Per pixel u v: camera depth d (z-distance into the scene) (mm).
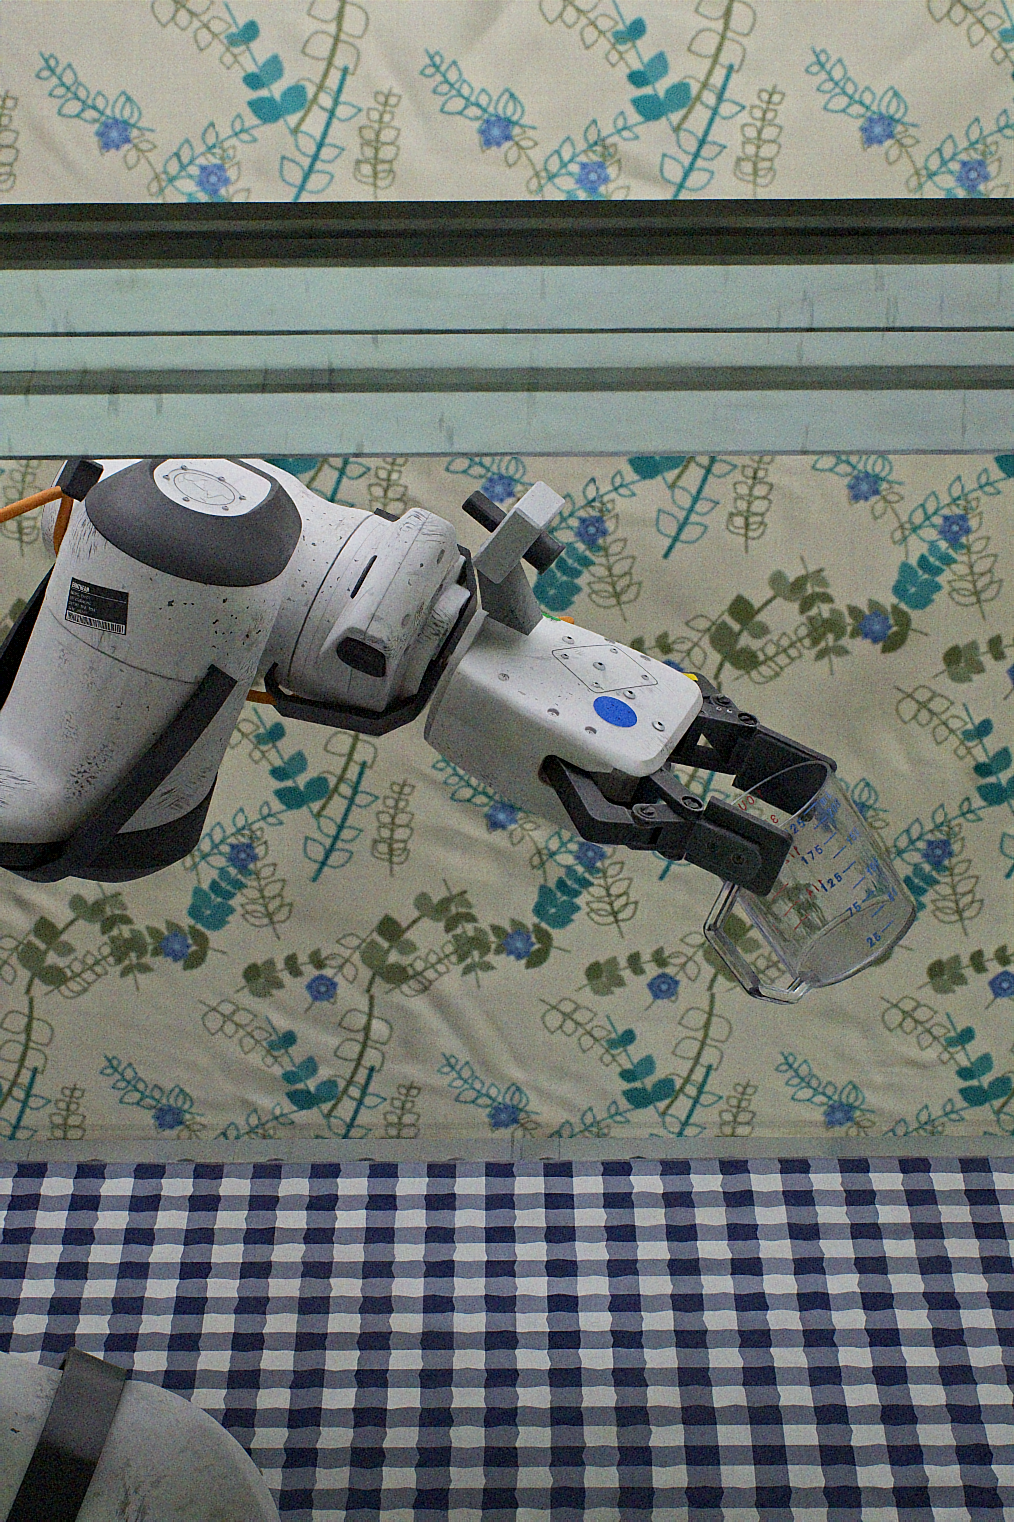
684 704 1553
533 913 1893
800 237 665
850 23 1684
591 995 1915
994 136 1708
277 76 1696
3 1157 1939
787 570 1807
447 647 1547
